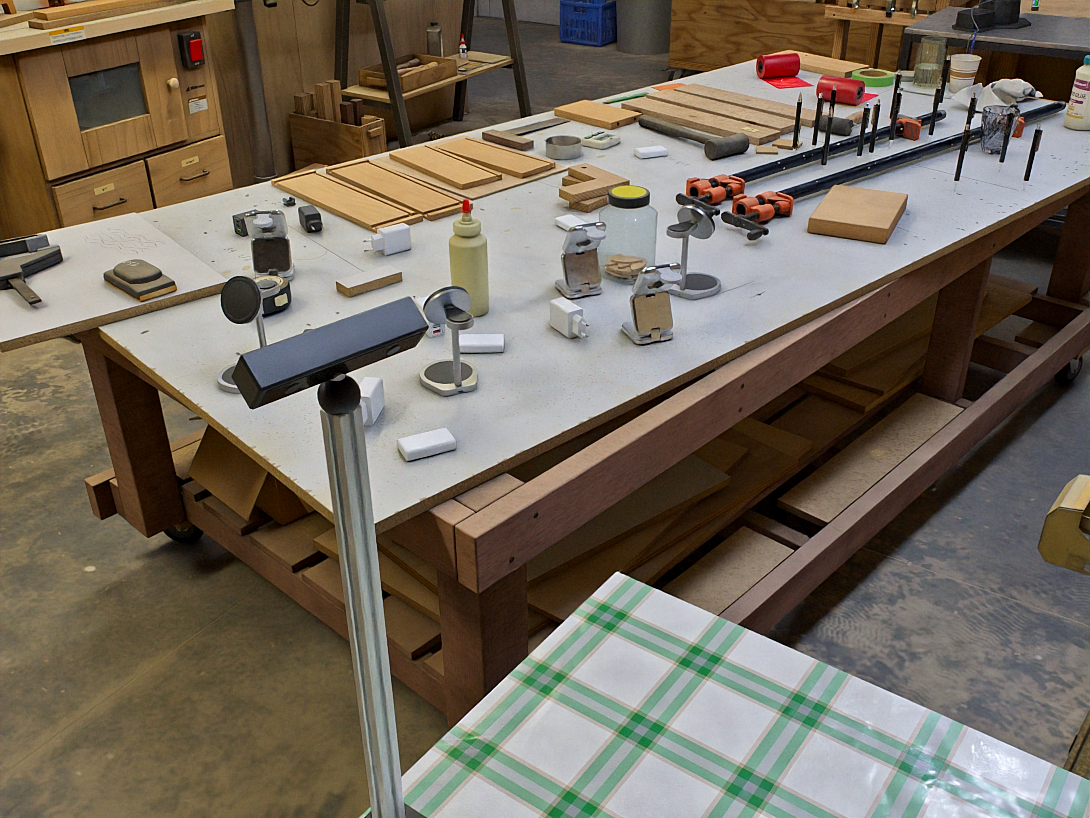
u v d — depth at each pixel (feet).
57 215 10.621
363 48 16.011
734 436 7.594
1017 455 9.054
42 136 10.203
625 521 6.563
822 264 6.423
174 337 5.643
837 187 7.297
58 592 7.621
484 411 4.960
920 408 8.159
